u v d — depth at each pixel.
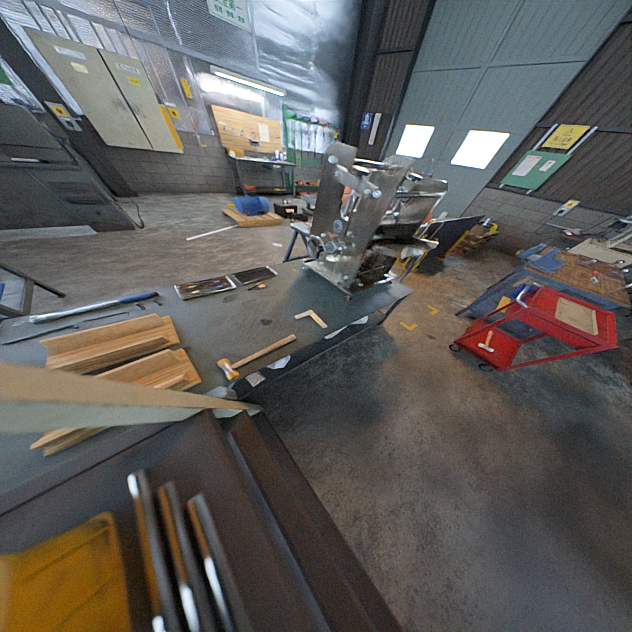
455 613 0.662
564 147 2.761
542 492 0.960
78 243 2.023
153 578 0.231
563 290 2.043
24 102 2.209
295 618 0.233
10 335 0.649
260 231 2.976
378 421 1.104
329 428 1.040
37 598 0.175
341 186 0.699
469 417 1.199
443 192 0.749
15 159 1.759
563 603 0.711
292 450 0.943
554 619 0.682
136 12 2.310
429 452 1.022
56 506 0.271
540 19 2.467
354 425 1.069
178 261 2.036
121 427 0.505
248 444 0.587
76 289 1.533
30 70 2.100
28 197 1.794
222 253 2.297
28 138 1.589
